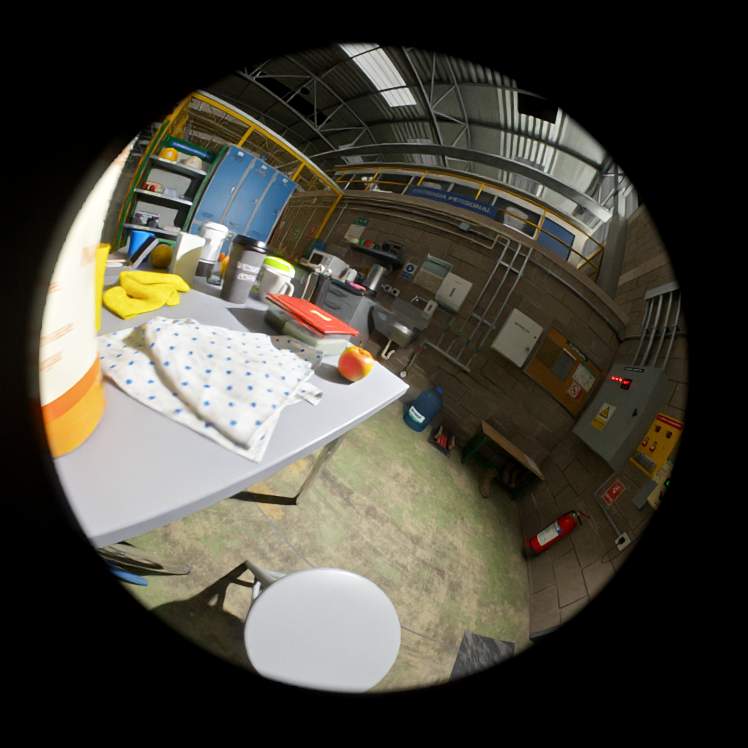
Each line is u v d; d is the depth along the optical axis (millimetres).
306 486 578
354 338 2075
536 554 582
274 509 587
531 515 966
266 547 429
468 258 1639
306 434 169
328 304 1930
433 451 1572
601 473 530
